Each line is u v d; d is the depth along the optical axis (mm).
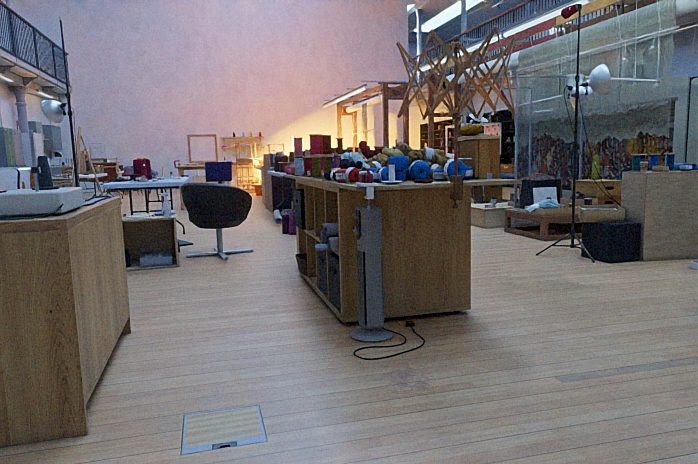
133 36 18141
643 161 4626
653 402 2063
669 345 2652
